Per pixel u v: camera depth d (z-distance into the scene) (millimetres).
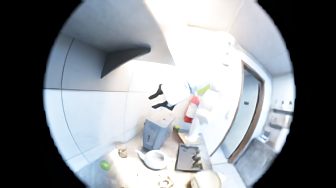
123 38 71
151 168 195
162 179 124
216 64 775
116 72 208
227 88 735
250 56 546
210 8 299
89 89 109
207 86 336
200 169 199
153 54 130
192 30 846
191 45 854
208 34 784
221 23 469
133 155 247
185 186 86
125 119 319
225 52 669
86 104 99
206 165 228
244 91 1262
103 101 174
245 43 469
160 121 382
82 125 71
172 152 377
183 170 199
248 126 690
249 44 405
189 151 401
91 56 85
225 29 537
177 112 878
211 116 472
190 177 146
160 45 89
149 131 352
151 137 349
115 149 218
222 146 1307
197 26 809
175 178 145
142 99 452
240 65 659
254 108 680
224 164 571
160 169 202
